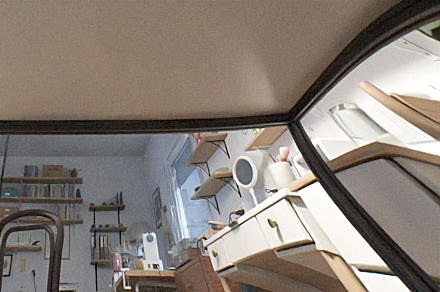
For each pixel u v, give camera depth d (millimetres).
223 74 795
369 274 900
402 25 638
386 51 1211
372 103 1265
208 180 2347
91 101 869
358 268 931
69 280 4142
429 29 947
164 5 633
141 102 876
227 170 2253
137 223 4438
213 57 748
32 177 4968
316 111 1519
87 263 4277
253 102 895
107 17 654
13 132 921
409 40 1159
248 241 1315
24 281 4130
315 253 1052
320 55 759
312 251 1044
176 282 2278
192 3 631
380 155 795
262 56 751
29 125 926
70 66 763
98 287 4105
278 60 764
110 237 4328
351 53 721
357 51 707
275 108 928
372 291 910
